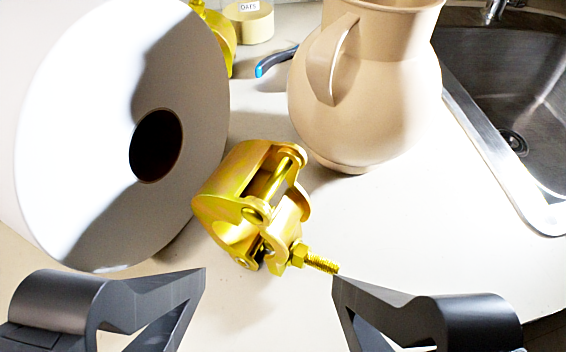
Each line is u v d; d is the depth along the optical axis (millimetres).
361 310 98
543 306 226
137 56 159
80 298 56
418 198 291
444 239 265
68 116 133
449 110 368
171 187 235
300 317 229
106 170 168
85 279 60
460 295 65
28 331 51
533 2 584
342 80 215
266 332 223
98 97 146
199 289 122
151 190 214
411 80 211
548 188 487
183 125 223
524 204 282
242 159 180
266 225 162
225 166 184
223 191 165
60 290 57
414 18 180
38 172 128
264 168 207
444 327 57
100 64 139
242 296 239
